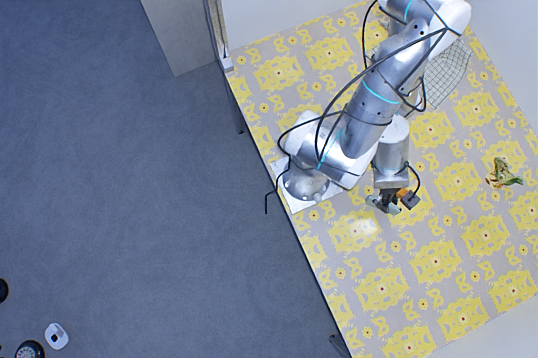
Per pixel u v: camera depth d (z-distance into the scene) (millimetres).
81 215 2138
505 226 1378
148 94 2303
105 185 2177
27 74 2336
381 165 1118
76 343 1982
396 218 1384
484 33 1503
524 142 1452
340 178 1006
